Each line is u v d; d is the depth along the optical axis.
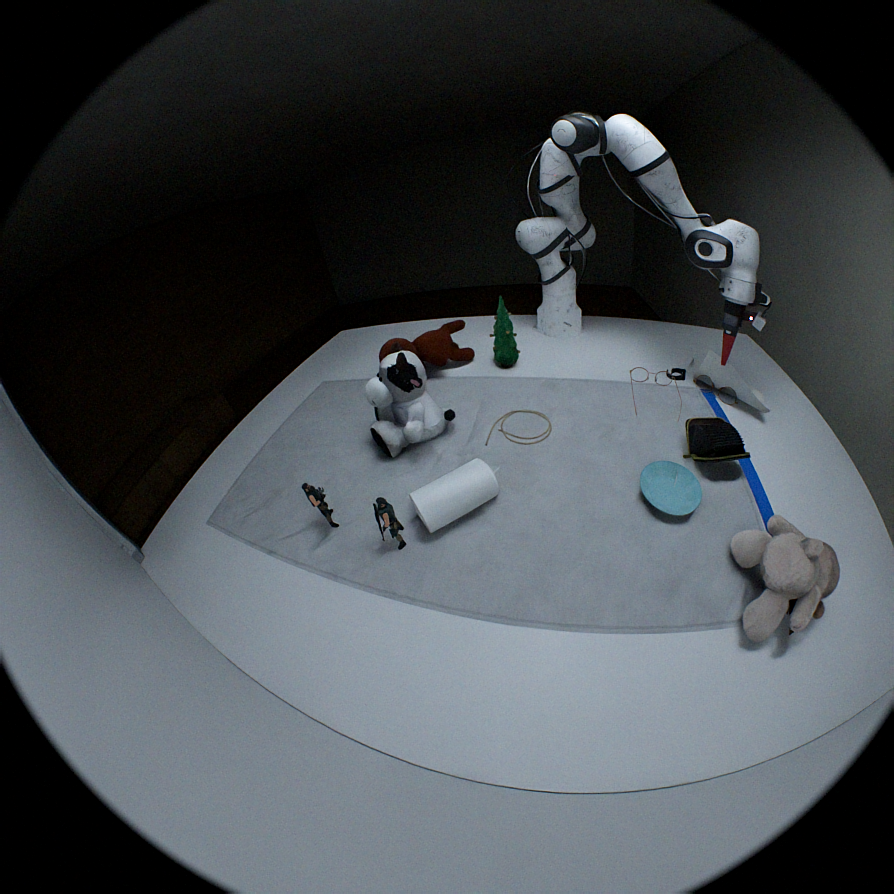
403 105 1.528
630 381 0.679
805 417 0.460
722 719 0.160
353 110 1.396
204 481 0.657
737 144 0.640
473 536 0.446
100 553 0.248
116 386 1.674
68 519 0.207
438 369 0.859
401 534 0.467
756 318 0.389
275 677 0.294
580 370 0.746
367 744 0.229
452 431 0.638
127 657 0.100
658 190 0.419
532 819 0.105
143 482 1.570
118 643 0.105
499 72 1.074
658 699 0.216
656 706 0.211
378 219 3.878
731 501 0.382
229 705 0.161
